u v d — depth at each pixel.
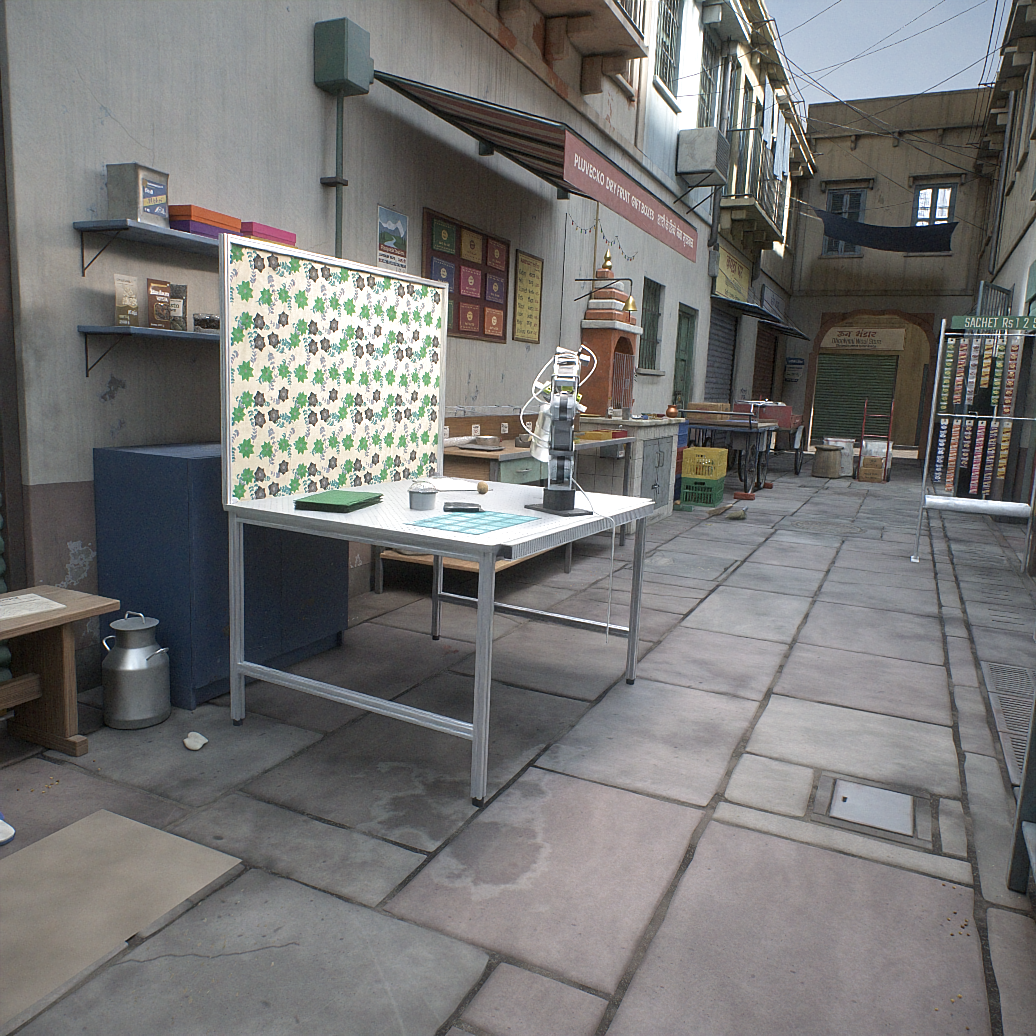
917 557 6.109
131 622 2.664
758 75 12.037
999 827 2.277
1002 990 1.645
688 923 1.805
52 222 2.636
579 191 5.920
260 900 1.816
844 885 1.973
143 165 2.677
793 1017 1.546
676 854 2.071
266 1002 1.523
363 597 4.348
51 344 2.677
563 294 6.422
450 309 4.861
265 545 3.013
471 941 1.718
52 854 1.943
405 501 2.816
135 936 1.692
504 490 3.221
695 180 9.042
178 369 3.149
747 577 5.235
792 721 2.955
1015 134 11.082
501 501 2.919
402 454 3.371
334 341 2.945
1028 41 9.639
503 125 4.061
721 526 7.180
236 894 1.833
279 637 3.138
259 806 2.210
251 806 2.209
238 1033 1.449
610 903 1.863
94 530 2.894
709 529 6.994
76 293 2.737
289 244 3.315
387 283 3.163
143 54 2.866
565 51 5.599
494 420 4.860
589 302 6.870
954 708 3.161
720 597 4.699
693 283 9.966
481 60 4.925
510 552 2.166
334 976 1.597
